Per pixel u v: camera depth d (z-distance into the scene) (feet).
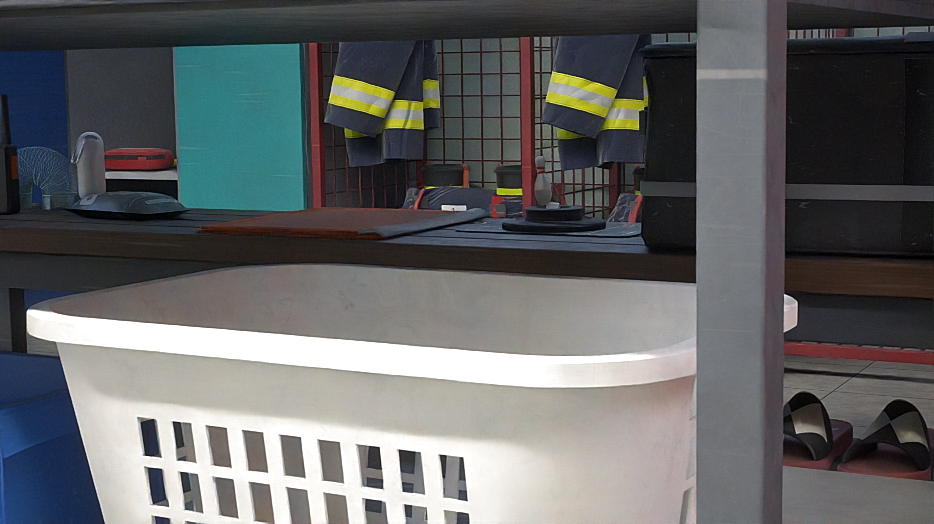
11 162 8.557
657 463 3.486
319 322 4.973
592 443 3.376
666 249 6.439
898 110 5.961
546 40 13.758
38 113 13.666
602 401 3.347
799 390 10.778
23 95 13.406
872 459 6.451
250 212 8.515
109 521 4.138
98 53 14.537
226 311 4.864
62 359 4.089
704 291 2.828
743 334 2.802
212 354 3.683
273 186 13.193
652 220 6.396
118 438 3.998
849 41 5.981
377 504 5.418
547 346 4.586
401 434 3.542
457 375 3.352
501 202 12.644
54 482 4.678
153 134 15.290
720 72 2.767
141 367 3.892
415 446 3.532
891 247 5.996
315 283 4.984
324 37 5.628
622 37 11.748
